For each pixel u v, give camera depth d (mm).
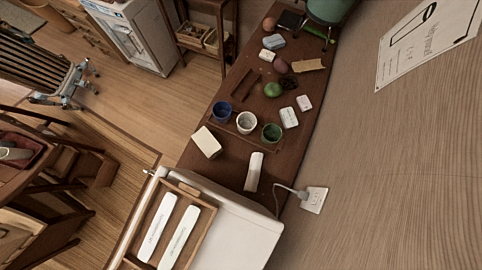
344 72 587
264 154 647
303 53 775
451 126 167
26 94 1596
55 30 1850
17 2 1932
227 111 665
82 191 1347
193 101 1604
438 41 229
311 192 446
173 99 1606
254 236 303
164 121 1547
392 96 275
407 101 234
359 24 586
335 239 263
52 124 1511
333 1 545
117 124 1530
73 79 1368
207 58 1734
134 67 1700
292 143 660
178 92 1625
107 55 1656
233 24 1182
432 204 152
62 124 1460
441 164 159
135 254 279
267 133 649
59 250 1086
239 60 752
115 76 1671
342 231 258
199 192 298
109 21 975
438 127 176
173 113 1569
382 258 170
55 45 1787
